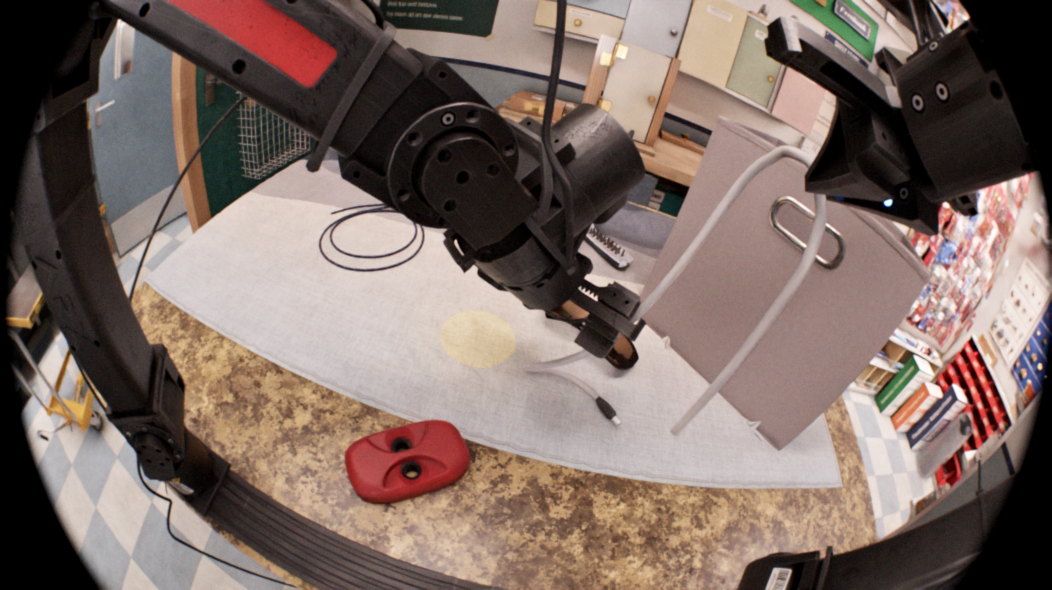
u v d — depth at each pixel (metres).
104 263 0.092
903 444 1.397
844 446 0.424
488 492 0.321
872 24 0.714
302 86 0.099
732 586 0.255
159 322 0.329
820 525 0.309
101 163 0.807
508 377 0.435
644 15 0.938
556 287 0.261
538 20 1.016
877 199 0.097
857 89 0.077
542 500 0.325
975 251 0.996
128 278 1.138
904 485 1.114
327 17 0.086
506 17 1.206
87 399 0.498
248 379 0.333
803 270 0.164
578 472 0.356
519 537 0.290
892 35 0.686
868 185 0.090
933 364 1.538
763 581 0.150
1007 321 0.718
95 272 0.082
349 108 0.113
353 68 0.105
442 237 0.626
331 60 0.099
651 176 0.973
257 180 1.149
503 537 0.287
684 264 0.265
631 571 0.273
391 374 0.399
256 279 0.449
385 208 0.659
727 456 0.395
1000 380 0.697
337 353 0.400
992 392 0.770
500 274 0.221
